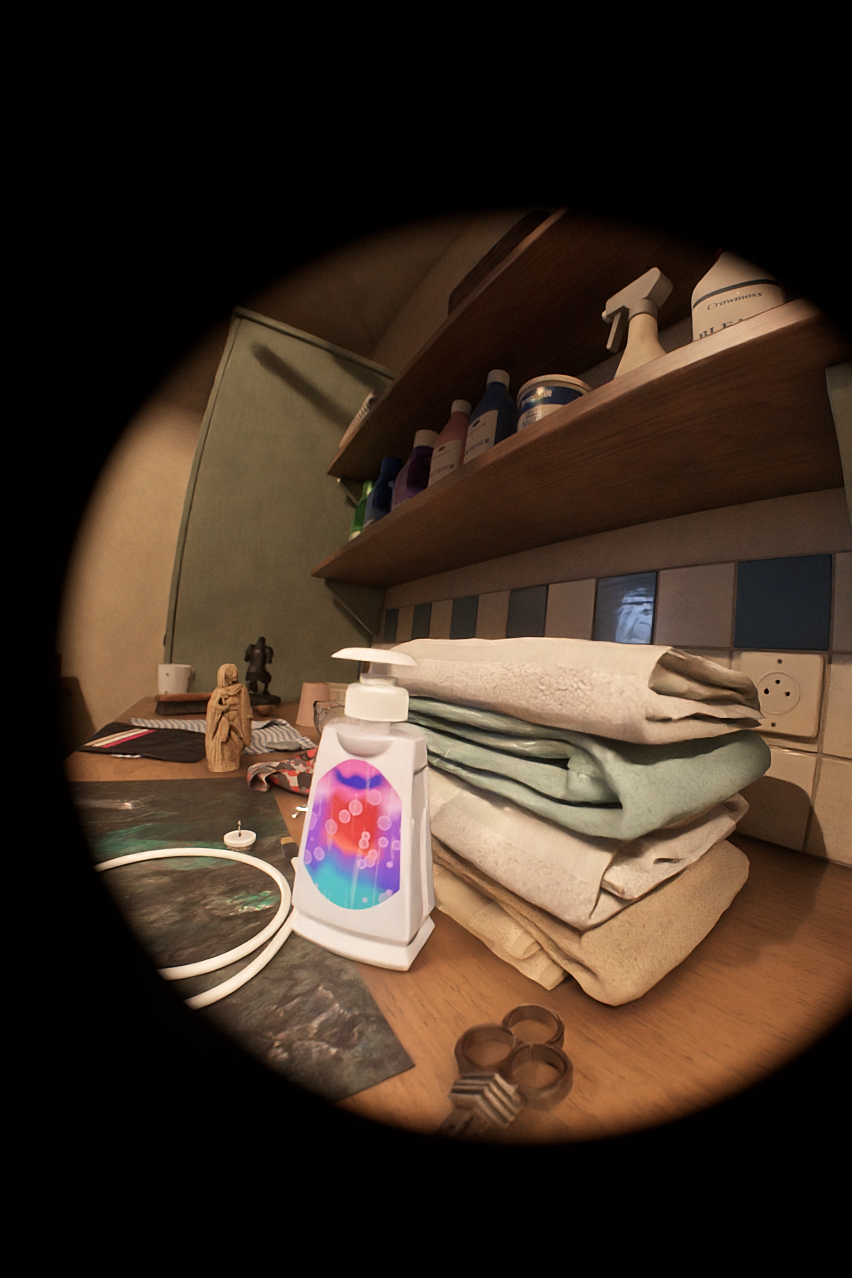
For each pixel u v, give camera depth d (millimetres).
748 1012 155
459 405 656
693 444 317
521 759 219
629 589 523
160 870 209
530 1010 148
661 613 484
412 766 185
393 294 1427
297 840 295
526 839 187
